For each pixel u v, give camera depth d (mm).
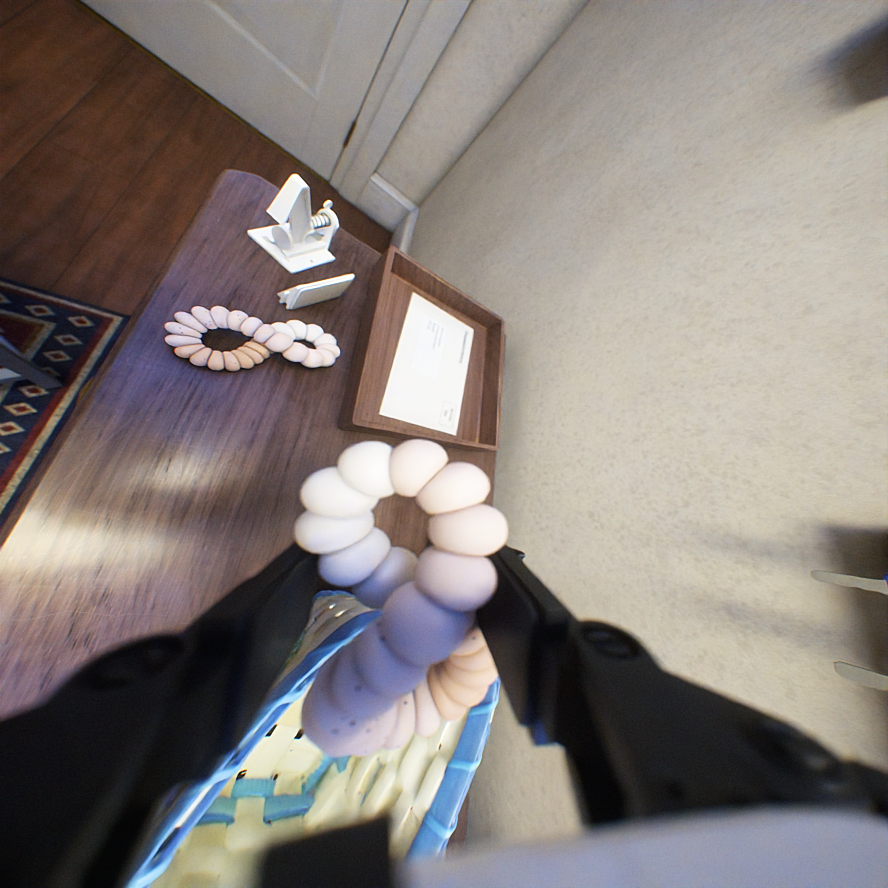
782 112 312
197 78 915
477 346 429
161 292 205
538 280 524
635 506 299
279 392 246
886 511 191
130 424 185
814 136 284
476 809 321
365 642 62
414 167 1121
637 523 293
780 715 196
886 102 253
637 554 284
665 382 314
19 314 630
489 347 432
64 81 738
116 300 736
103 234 740
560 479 370
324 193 1188
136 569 176
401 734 78
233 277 237
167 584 184
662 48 475
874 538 191
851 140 263
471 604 62
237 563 209
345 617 165
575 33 712
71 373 665
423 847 155
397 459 71
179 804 108
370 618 157
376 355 309
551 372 435
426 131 1005
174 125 881
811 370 236
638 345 349
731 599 229
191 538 195
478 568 65
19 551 151
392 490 77
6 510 580
